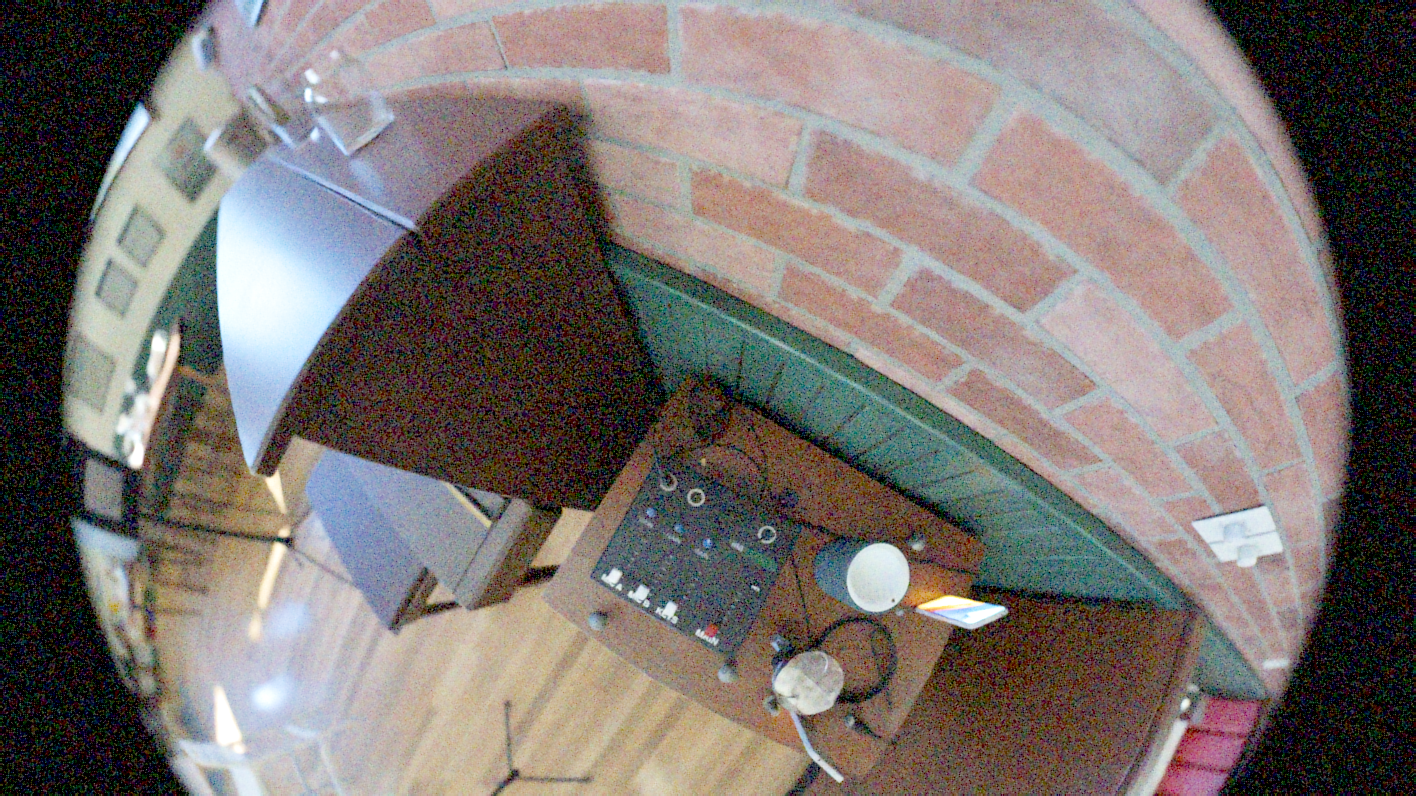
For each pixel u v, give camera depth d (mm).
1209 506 166
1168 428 173
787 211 288
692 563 528
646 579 521
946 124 151
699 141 263
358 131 285
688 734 1078
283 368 154
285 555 1252
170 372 717
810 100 187
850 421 536
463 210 217
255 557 1223
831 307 365
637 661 518
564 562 574
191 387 1487
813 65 163
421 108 271
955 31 101
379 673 1092
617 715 1104
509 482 511
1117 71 59
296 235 210
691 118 245
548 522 697
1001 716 509
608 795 970
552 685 1140
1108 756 214
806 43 151
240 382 154
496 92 294
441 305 271
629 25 182
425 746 983
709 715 1105
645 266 464
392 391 260
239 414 144
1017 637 626
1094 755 242
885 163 199
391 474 643
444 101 267
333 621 1156
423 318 259
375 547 834
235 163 628
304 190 247
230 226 284
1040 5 61
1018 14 73
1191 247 87
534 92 278
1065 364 226
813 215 276
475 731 1042
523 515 603
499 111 236
